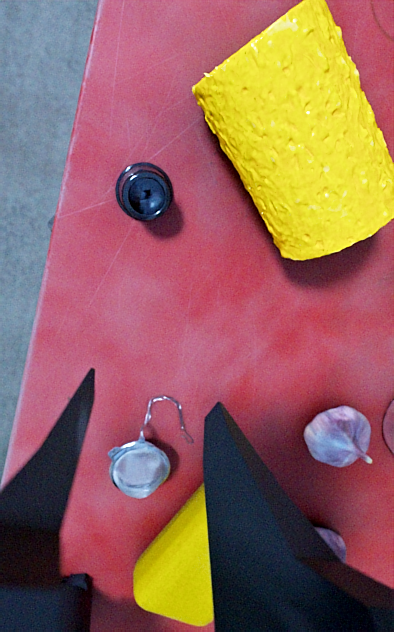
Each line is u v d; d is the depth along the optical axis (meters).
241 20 0.267
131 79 0.268
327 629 0.091
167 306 0.327
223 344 0.347
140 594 0.372
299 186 0.233
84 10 1.102
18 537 0.074
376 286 0.353
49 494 0.087
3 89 1.132
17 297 1.336
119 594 0.428
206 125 0.285
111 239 0.301
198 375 0.353
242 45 0.272
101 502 0.383
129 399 0.350
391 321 0.369
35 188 1.232
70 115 1.182
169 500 0.396
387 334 0.373
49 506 0.085
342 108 0.219
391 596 0.094
